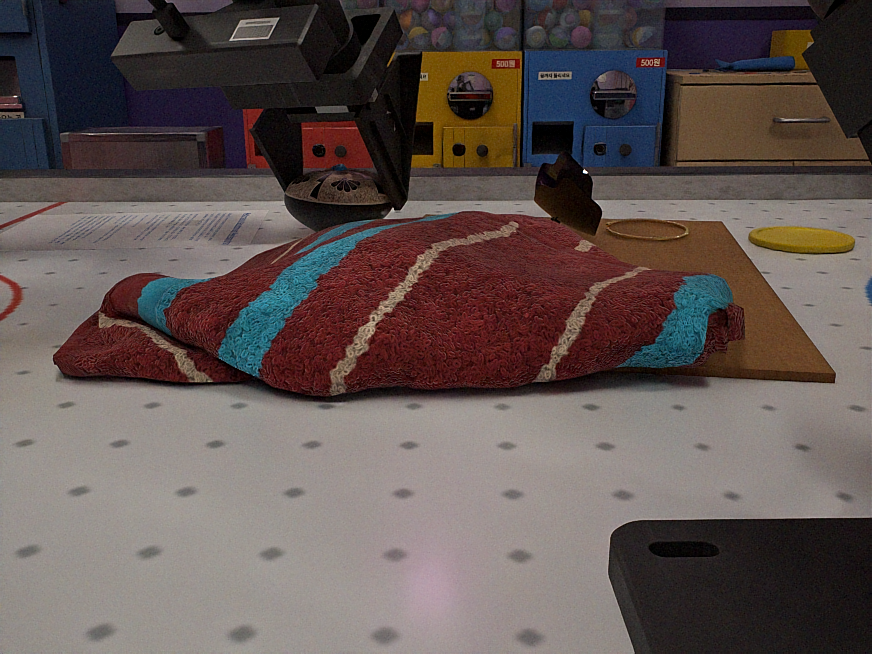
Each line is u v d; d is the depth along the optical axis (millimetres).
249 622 193
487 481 254
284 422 295
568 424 292
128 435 286
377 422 295
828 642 168
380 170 556
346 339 306
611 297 318
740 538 203
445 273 330
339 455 271
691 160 1861
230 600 200
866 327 388
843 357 351
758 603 179
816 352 345
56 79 1812
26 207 701
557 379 316
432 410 304
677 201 702
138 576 210
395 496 246
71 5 1882
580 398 313
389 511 238
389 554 218
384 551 219
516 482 253
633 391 319
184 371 324
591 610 196
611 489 249
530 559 215
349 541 224
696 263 486
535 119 1862
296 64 437
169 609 197
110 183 719
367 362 305
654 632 171
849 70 171
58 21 1821
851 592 183
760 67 1933
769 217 634
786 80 1785
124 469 263
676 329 310
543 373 312
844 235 549
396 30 542
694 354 313
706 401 309
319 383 306
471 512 237
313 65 437
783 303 410
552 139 2096
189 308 326
